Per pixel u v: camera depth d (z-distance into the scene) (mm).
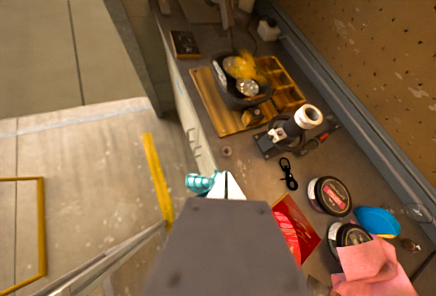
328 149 519
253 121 430
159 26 576
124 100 1371
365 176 508
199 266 70
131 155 1191
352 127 565
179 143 1325
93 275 298
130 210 1042
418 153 427
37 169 1015
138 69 859
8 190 938
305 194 427
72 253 890
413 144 430
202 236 88
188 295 59
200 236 88
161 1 612
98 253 916
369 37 443
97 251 919
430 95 376
